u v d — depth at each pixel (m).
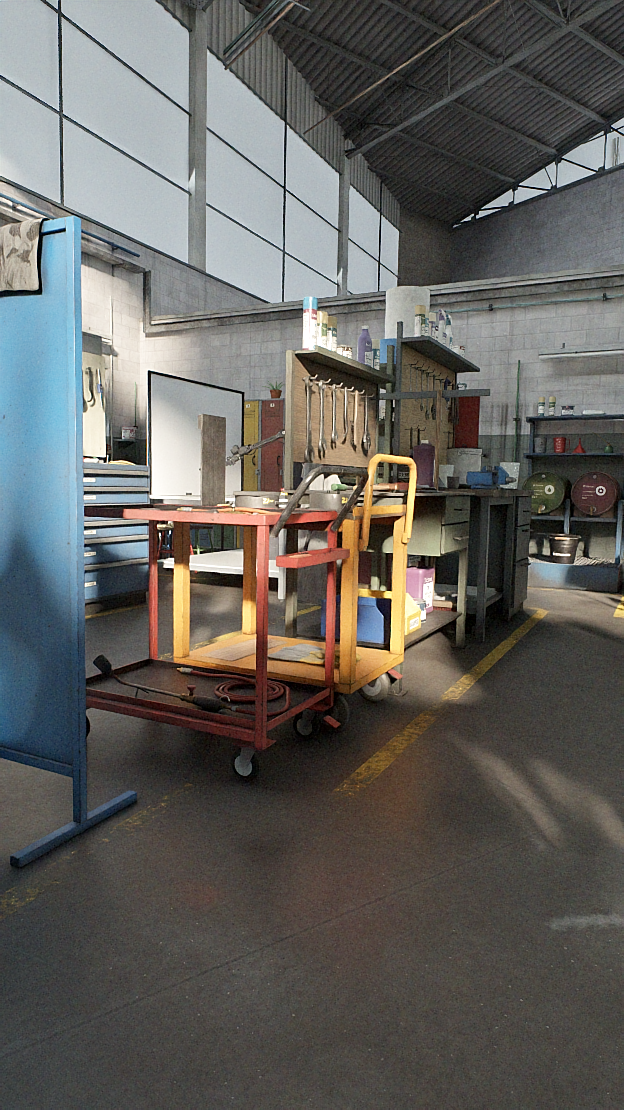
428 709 2.822
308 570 3.651
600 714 2.803
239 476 7.038
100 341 5.211
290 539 3.184
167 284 9.861
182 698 2.271
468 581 4.861
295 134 13.012
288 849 1.719
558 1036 1.148
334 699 2.497
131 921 1.426
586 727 2.646
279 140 12.525
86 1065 1.073
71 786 2.047
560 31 10.515
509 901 1.521
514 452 7.304
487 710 2.825
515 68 13.295
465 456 4.728
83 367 5.036
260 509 2.527
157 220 9.789
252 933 1.395
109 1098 1.016
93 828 1.803
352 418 3.756
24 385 1.763
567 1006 1.216
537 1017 1.189
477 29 12.352
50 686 1.800
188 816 1.878
